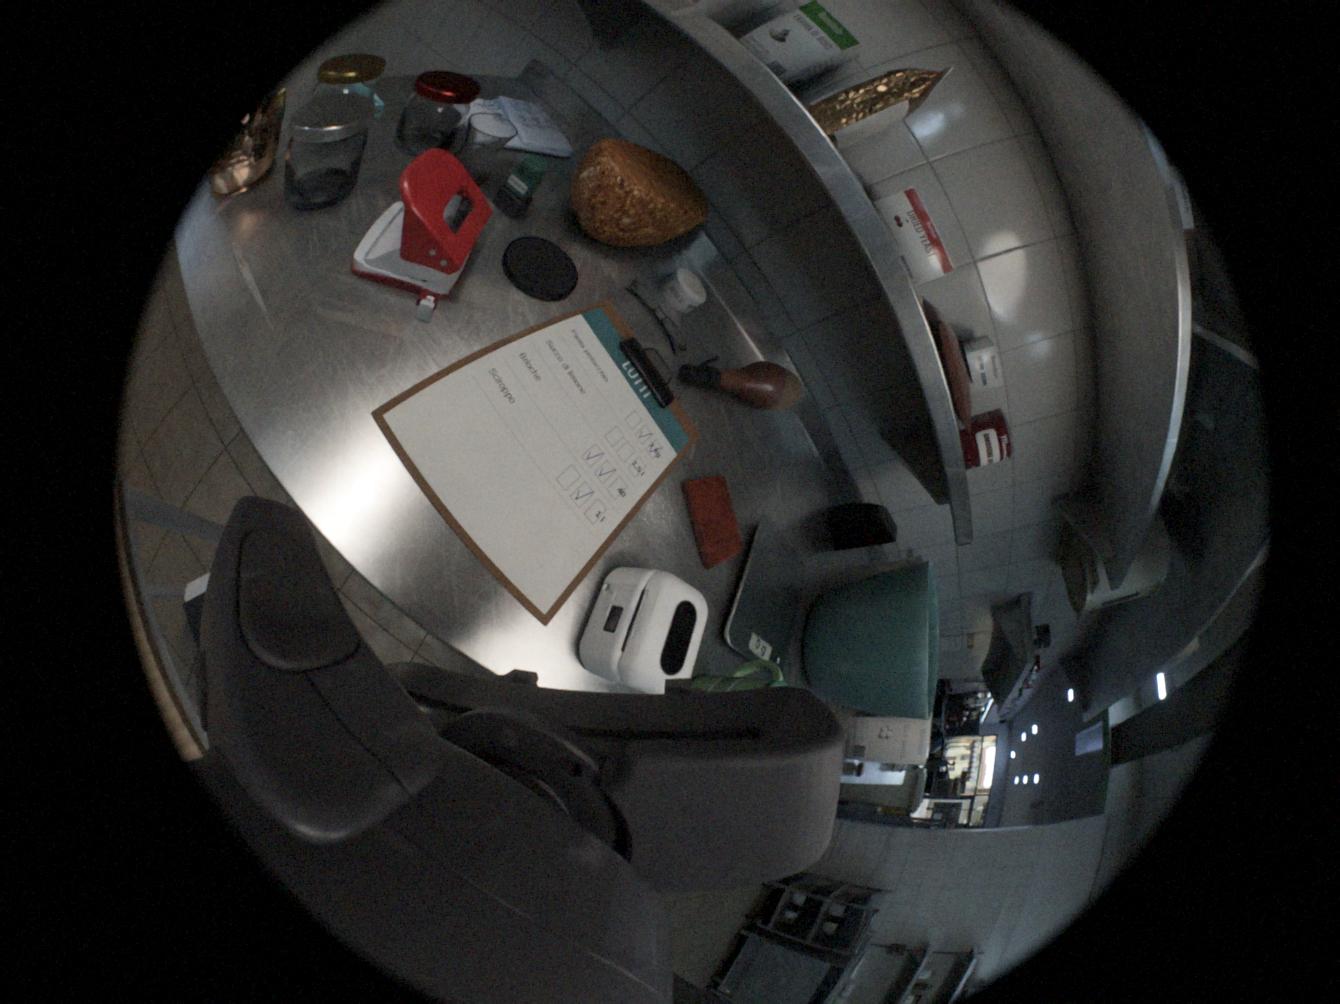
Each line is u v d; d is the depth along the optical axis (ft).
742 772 0.198
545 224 1.106
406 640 2.340
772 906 4.584
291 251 0.342
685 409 1.535
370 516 0.566
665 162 1.207
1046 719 10.225
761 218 1.654
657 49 0.877
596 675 0.925
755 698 0.382
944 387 1.133
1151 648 1.116
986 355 1.446
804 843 0.180
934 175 1.042
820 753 0.208
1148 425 0.711
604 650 0.848
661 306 1.579
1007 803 12.473
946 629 4.042
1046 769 7.714
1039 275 1.091
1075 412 1.469
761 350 2.253
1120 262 0.501
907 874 3.845
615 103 1.225
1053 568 2.459
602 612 0.938
